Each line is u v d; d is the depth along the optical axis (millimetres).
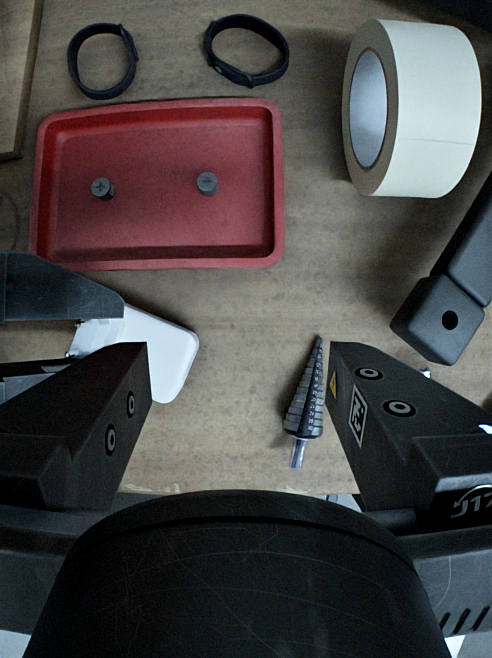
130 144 280
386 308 287
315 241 285
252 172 279
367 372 111
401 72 166
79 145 281
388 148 196
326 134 280
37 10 268
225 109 262
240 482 298
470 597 53
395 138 184
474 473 57
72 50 265
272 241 277
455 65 164
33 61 277
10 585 53
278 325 290
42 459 63
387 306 287
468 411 89
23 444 67
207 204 282
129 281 291
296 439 275
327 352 290
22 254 175
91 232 285
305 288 288
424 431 82
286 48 259
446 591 52
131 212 283
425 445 66
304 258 286
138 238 285
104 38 278
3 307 169
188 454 298
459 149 185
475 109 170
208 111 264
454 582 51
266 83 273
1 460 62
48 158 272
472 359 287
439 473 58
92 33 270
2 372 189
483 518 61
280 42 262
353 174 265
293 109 279
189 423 296
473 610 55
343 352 128
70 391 102
